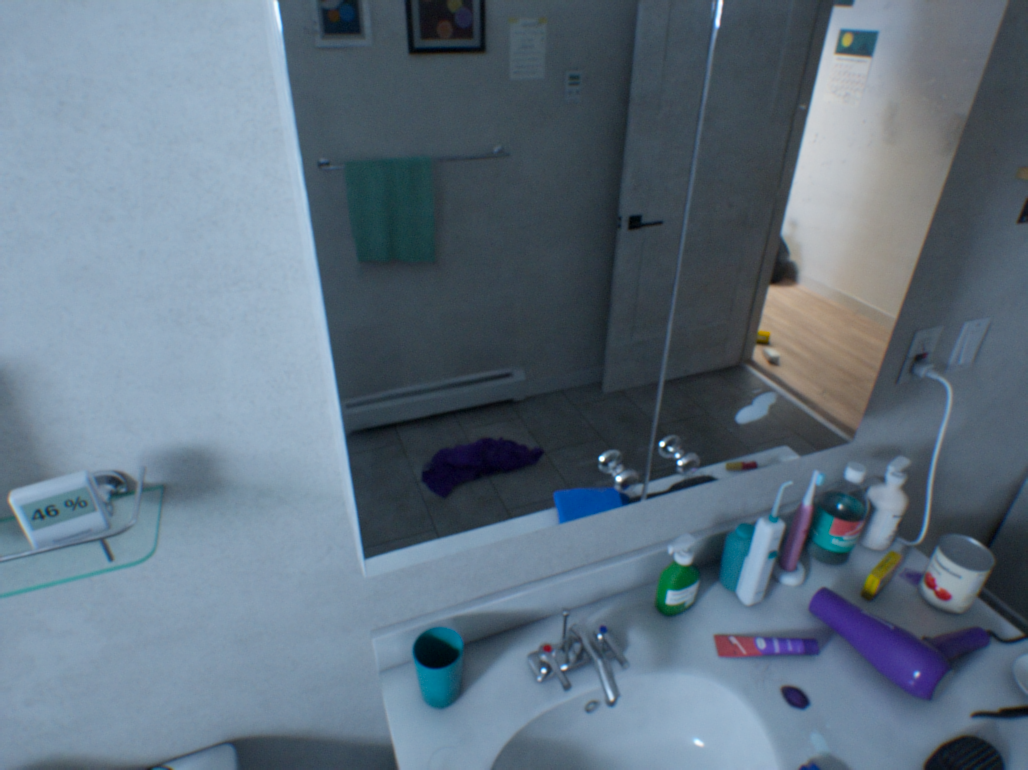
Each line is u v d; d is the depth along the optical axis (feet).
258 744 3.449
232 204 2.108
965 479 4.964
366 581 3.157
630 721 3.545
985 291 3.869
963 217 3.468
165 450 2.439
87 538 2.049
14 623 2.561
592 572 3.683
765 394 2.793
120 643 2.797
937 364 4.060
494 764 3.051
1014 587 5.517
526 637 3.618
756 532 3.565
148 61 1.844
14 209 1.898
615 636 3.628
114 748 3.083
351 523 2.593
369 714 3.674
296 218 2.203
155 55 1.843
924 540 5.221
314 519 2.856
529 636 3.624
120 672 2.874
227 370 2.376
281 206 2.167
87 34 1.765
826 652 3.548
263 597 2.966
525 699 3.298
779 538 3.536
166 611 2.804
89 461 2.352
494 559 3.422
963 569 3.608
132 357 2.228
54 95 1.803
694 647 3.570
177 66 1.874
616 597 3.864
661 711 3.550
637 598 3.859
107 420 2.303
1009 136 3.294
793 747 3.095
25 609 2.549
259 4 1.874
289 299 2.332
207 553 2.736
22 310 2.034
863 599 3.864
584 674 3.422
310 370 2.498
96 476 2.365
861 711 3.254
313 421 2.613
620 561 3.746
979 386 4.374
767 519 3.518
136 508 2.171
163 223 2.061
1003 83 3.100
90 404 2.253
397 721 3.194
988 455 4.911
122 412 2.308
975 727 3.187
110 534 2.067
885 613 3.776
